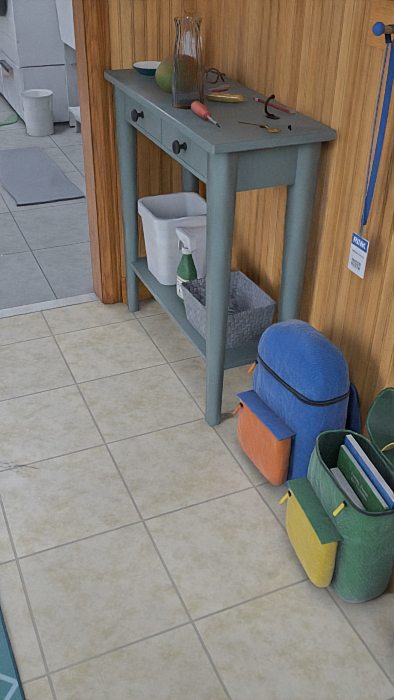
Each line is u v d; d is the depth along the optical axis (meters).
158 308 2.552
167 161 2.372
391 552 1.416
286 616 1.472
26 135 4.321
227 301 1.775
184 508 1.725
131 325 2.449
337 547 1.448
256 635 1.433
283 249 1.816
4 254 2.906
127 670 1.363
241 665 1.376
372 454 1.513
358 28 1.491
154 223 2.136
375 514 1.341
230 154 1.558
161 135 1.878
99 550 1.610
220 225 1.645
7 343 2.337
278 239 2.015
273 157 1.625
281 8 1.749
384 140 1.490
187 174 2.321
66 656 1.386
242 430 1.805
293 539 1.554
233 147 1.525
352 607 1.493
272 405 1.725
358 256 1.569
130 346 2.335
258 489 1.785
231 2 1.978
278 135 1.569
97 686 1.334
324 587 1.535
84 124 2.279
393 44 1.319
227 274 1.730
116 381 2.167
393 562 1.451
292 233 1.754
